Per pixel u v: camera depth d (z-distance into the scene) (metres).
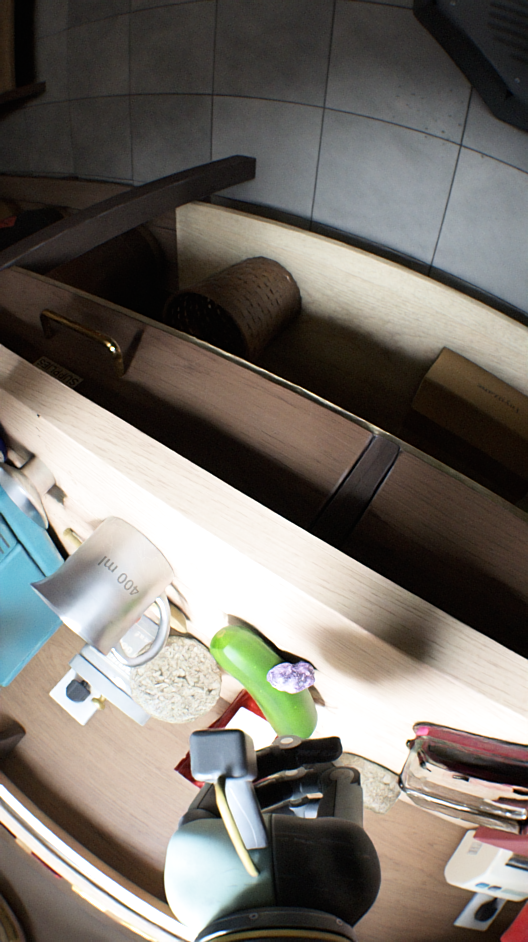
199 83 0.821
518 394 0.730
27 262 0.616
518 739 0.251
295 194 0.952
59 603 0.336
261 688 0.361
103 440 0.343
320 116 0.764
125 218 0.736
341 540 0.344
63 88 0.983
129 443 0.343
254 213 1.053
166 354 0.456
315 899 0.110
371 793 0.476
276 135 0.853
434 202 0.781
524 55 0.303
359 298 0.823
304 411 0.417
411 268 0.927
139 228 1.158
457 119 0.612
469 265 0.835
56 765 0.659
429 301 0.739
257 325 0.796
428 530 0.350
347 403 1.026
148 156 1.072
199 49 0.736
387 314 0.811
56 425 0.351
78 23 0.749
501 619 0.305
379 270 0.756
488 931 0.434
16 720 0.699
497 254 0.777
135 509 0.353
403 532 0.348
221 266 0.958
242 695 0.573
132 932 0.465
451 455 0.788
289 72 0.706
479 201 0.719
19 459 0.492
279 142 0.864
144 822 0.615
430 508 0.362
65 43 0.826
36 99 1.058
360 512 0.361
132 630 0.609
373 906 0.517
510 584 0.323
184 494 0.319
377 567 0.330
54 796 0.622
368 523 0.352
